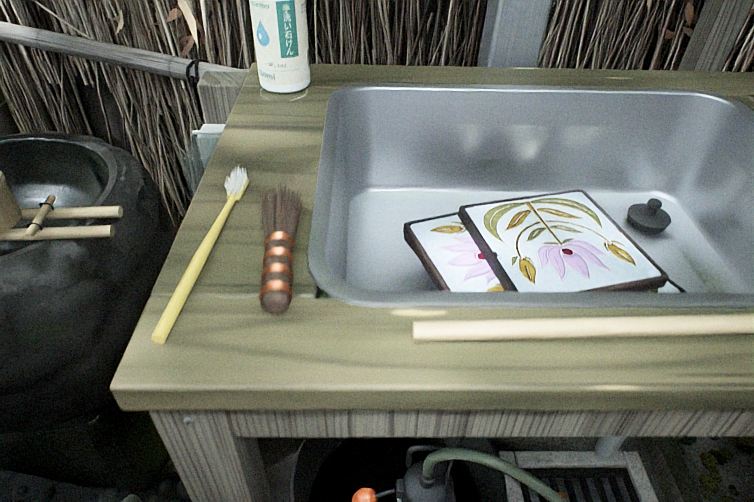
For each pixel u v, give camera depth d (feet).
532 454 3.209
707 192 2.127
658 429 1.254
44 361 2.323
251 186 1.506
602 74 2.211
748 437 3.683
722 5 2.472
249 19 3.324
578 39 3.508
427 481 2.881
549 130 2.159
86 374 2.530
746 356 1.081
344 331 1.104
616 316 1.156
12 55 4.264
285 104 1.916
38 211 2.356
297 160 1.621
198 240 1.317
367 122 2.117
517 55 2.290
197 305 1.149
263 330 1.100
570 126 2.149
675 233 2.194
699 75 2.230
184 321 1.113
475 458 2.629
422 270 1.986
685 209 2.249
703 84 2.157
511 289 1.618
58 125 4.667
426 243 1.840
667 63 3.353
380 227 2.175
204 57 3.602
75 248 2.293
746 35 3.324
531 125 2.143
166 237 2.829
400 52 3.414
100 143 2.963
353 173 2.221
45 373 2.366
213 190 1.486
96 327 2.425
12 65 4.557
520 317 1.147
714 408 1.065
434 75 2.156
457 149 2.207
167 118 4.060
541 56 3.374
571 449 3.594
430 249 1.816
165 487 3.308
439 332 1.066
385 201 2.303
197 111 3.845
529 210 1.933
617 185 2.336
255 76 2.102
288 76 1.931
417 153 2.216
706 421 1.233
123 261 2.466
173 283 1.199
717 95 2.053
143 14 3.529
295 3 1.789
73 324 2.326
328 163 1.594
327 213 1.401
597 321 1.091
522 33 2.228
